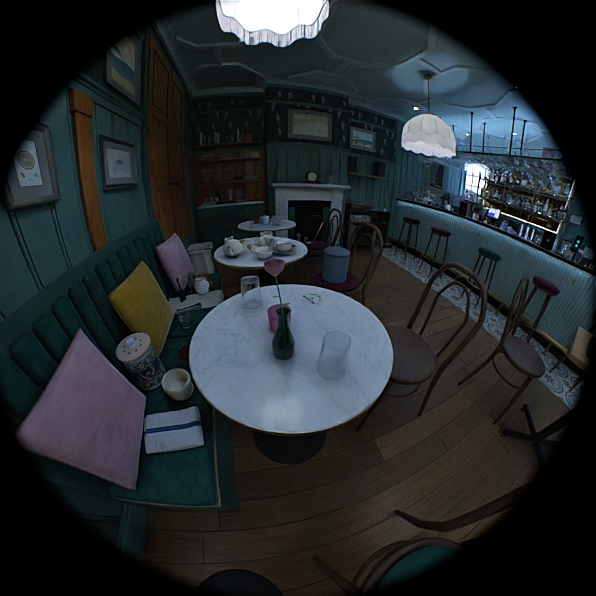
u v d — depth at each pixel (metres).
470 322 1.708
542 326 1.187
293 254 1.161
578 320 0.765
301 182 2.752
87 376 0.346
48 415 0.191
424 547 0.198
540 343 1.210
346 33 0.821
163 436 0.488
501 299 1.805
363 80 1.652
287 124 2.271
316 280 1.461
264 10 0.359
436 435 0.821
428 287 0.922
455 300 2.111
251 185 2.970
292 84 1.918
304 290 0.797
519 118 1.017
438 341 1.514
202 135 2.215
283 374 0.455
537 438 0.479
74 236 0.497
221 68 1.395
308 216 3.395
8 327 0.190
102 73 0.353
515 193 2.240
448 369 1.233
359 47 0.989
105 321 0.613
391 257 3.375
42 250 0.337
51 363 0.294
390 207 3.689
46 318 0.307
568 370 0.806
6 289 0.210
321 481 0.712
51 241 0.375
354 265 2.976
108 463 0.272
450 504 0.457
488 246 1.918
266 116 2.221
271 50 1.146
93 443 0.261
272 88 1.923
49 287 0.341
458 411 0.914
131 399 0.484
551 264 1.039
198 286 1.255
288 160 2.590
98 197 0.625
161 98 0.989
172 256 1.215
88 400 0.311
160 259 1.159
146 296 0.784
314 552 0.403
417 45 0.748
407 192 3.407
